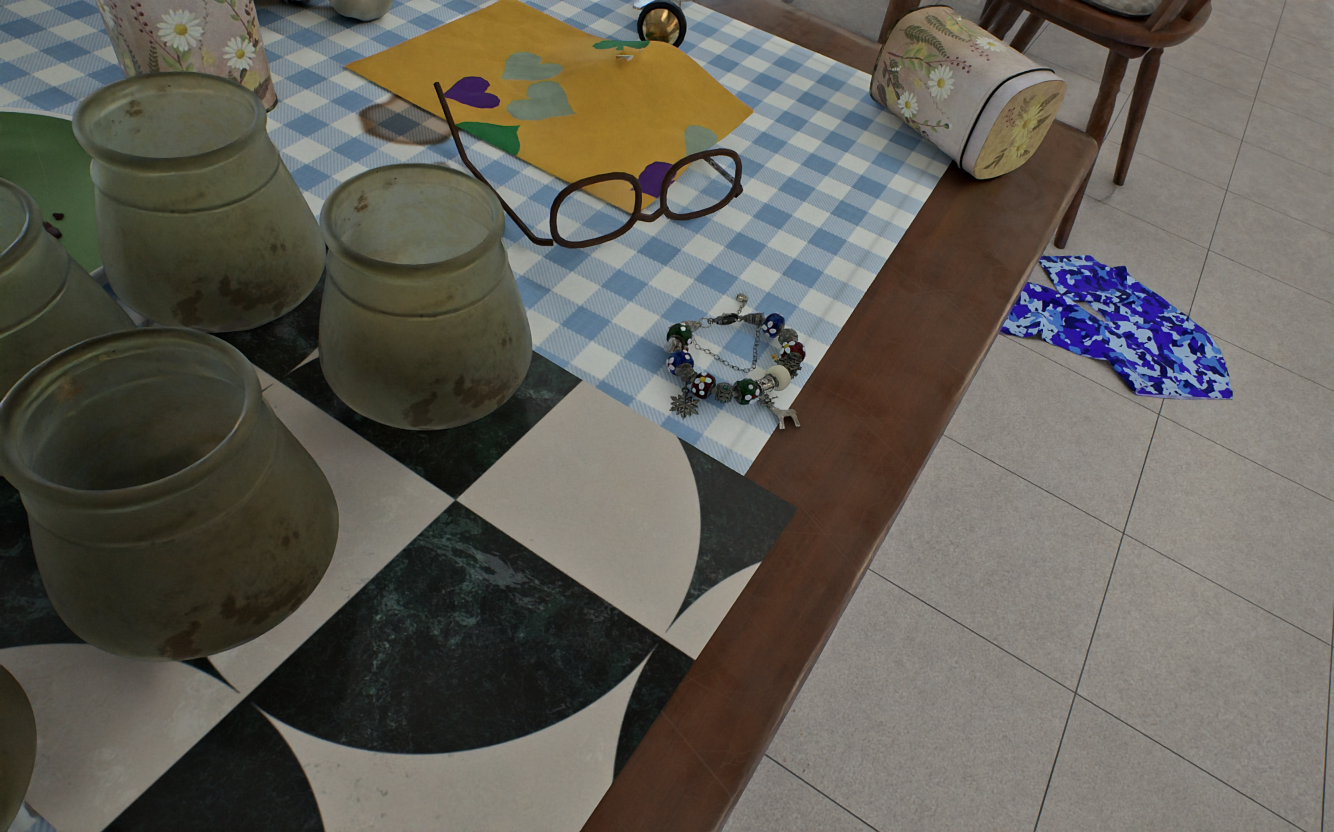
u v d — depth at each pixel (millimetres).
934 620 1213
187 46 441
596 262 455
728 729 301
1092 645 1228
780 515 364
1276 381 1702
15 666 276
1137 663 1220
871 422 411
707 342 428
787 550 355
